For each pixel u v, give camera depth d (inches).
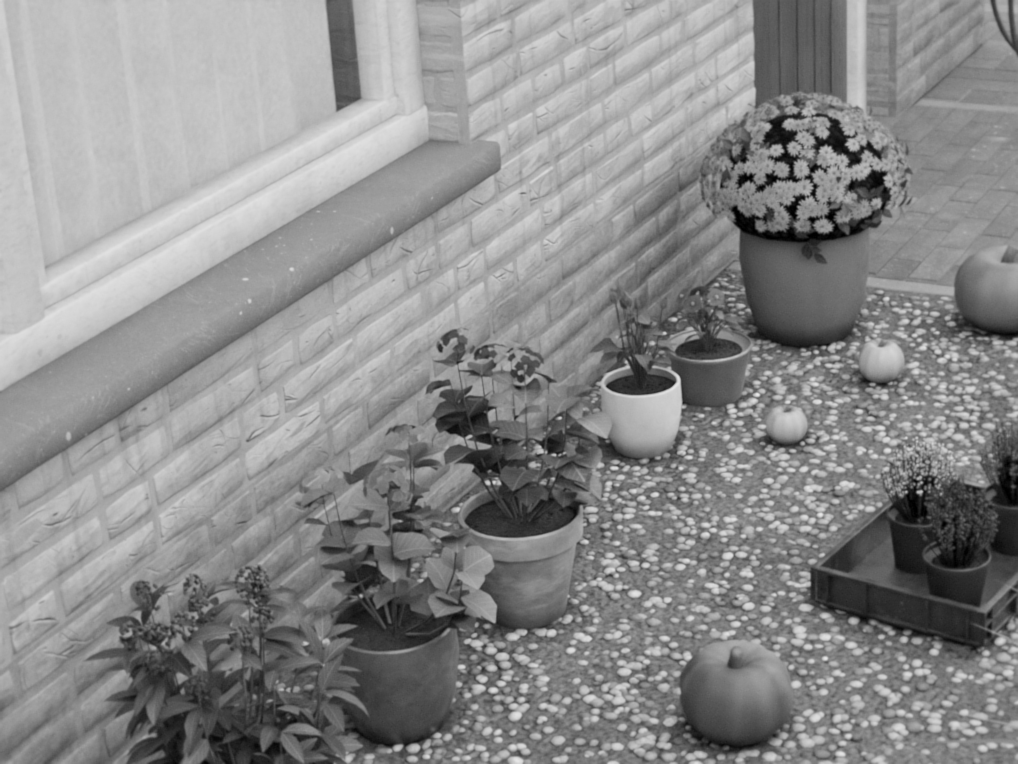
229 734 108.84
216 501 128.81
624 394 159.19
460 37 147.62
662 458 160.24
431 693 125.39
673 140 181.28
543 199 161.56
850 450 159.32
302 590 138.70
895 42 229.56
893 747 123.77
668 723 127.32
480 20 149.22
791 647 134.64
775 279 174.31
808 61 219.66
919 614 134.29
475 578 121.02
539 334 164.00
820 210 167.97
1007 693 128.20
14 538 113.05
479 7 148.88
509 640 137.42
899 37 230.09
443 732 128.20
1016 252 176.29
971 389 167.66
